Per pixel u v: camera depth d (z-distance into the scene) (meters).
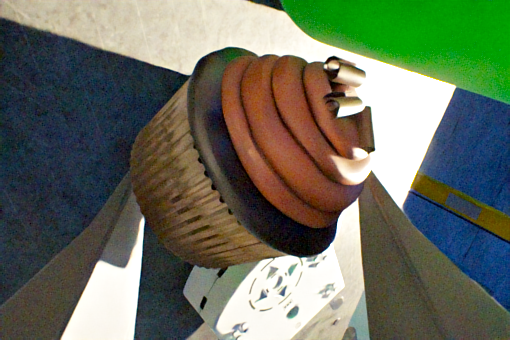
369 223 0.129
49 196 0.240
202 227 0.117
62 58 0.214
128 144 0.256
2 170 0.219
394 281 0.111
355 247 0.474
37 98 0.215
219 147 0.106
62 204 0.247
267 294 0.317
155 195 0.120
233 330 0.310
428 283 0.098
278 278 0.318
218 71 0.115
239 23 0.266
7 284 0.247
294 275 0.327
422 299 0.095
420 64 0.210
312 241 0.119
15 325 0.087
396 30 0.200
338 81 0.113
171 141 0.115
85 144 0.240
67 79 0.220
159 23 0.236
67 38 0.211
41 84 0.213
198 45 0.256
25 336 0.085
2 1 0.189
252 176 0.106
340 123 0.108
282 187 0.107
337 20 0.229
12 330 0.086
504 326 0.089
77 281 0.097
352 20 0.219
